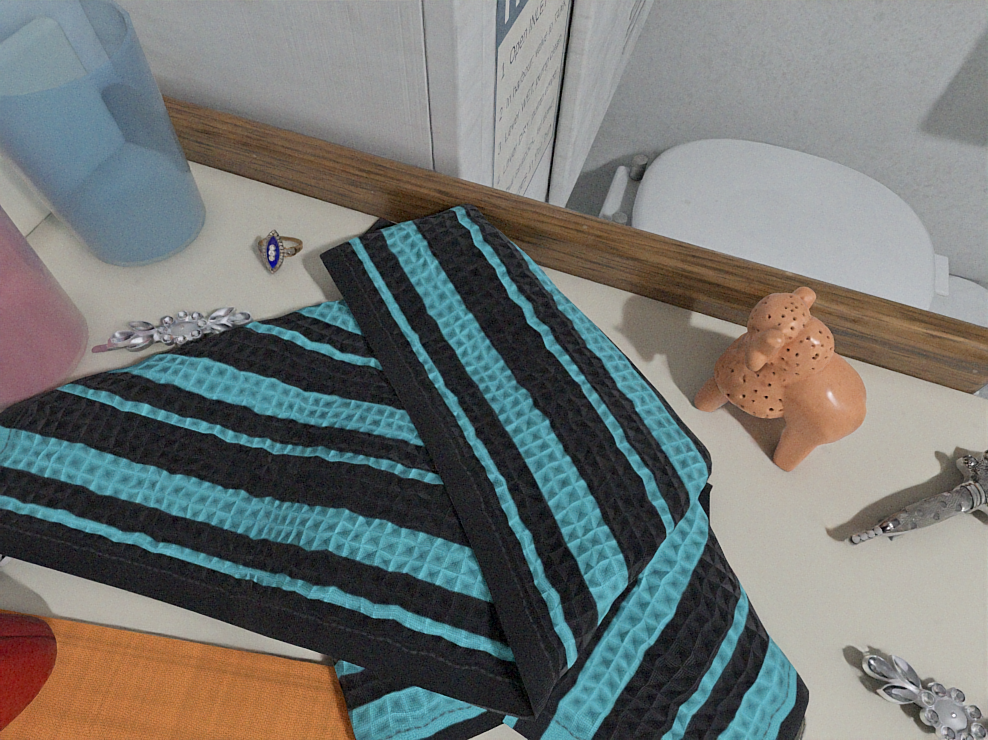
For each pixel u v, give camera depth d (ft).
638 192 2.958
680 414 0.902
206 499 0.794
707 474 0.751
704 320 0.992
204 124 1.057
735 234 2.791
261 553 0.742
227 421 0.845
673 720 0.669
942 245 3.586
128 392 0.837
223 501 0.793
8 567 0.756
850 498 0.846
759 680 0.670
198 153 1.112
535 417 0.778
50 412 0.816
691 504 0.717
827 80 3.077
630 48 2.324
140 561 0.758
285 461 0.804
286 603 0.685
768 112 3.306
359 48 0.913
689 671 0.669
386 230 0.944
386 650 0.646
